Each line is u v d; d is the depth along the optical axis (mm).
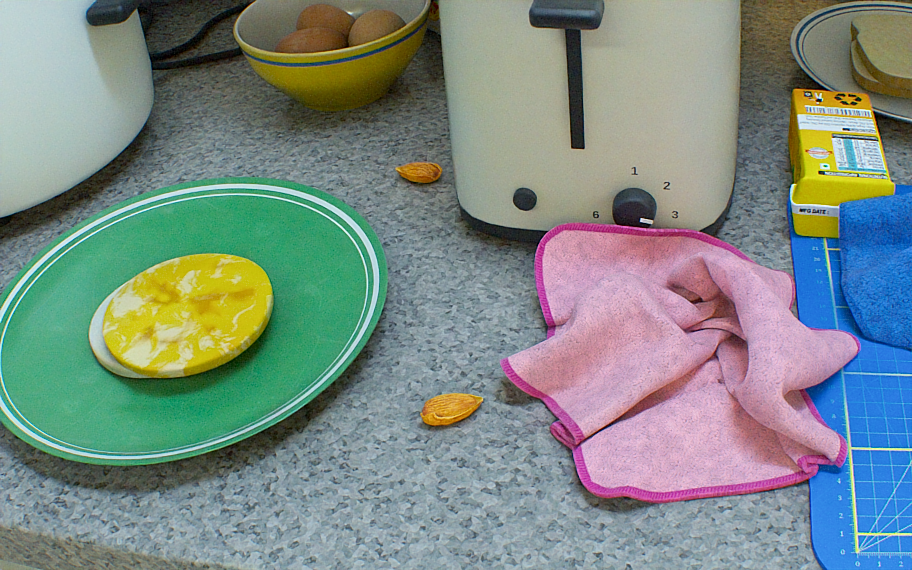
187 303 544
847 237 539
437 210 629
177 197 643
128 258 615
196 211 638
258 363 533
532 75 517
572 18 462
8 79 588
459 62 532
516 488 457
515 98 528
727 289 492
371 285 554
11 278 624
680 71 498
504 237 588
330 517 455
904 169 616
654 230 543
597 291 486
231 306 538
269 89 778
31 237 658
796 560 407
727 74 518
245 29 738
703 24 486
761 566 407
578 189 552
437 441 485
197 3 937
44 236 657
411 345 538
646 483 441
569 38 494
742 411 469
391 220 626
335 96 709
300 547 443
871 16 719
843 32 749
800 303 525
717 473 447
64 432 495
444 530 443
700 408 468
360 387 518
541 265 541
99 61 638
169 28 899
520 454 473
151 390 525
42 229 664
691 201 547
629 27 487
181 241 623
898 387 470
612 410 464
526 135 540
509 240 599
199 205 640
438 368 523
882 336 491
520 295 560
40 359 547
